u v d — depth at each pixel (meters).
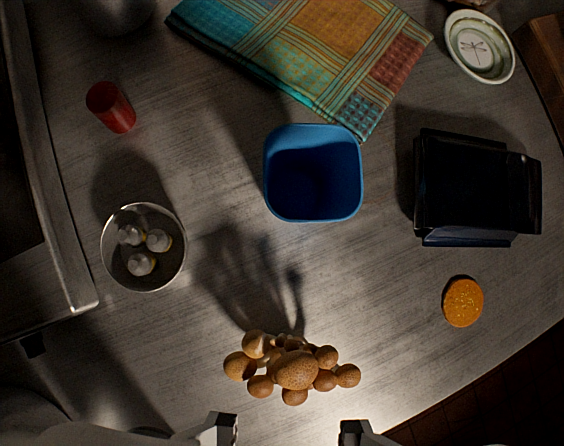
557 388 1.286
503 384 1.263
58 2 0.323
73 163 0.313
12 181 0.244
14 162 0.245
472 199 0.307
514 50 0.366
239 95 0.331
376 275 0.330
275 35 0.327
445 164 0.307
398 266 0.332
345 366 0.257
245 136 0.329
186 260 0.312
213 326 0.314
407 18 0.337
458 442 1.230
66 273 0.252
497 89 0.358
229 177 0.325
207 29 0.318
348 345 0.323
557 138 0.362
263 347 0.248
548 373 1.286
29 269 0.244
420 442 1.218
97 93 0.258
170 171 0.321
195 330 0.313
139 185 0.317
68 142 0.314
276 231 0.325
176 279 0.315
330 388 0.246
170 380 0.307
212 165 0.324
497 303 0.339
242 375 0.252
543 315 0.344
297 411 0.315
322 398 0.317
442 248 0.337
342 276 0.327
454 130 0.348
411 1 0.357
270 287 0.321
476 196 0.307
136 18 0.305
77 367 0.300
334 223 0.330
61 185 0.295
